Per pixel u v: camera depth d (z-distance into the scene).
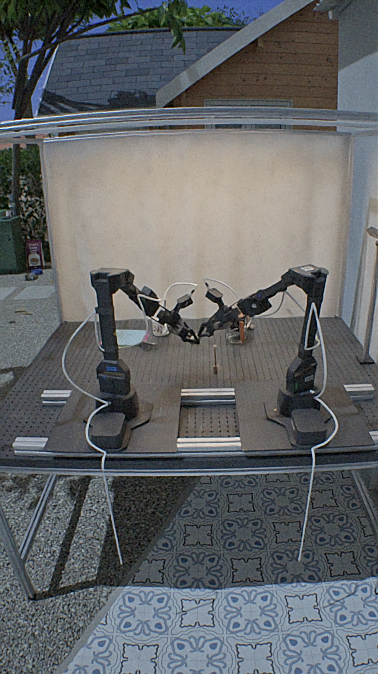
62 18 3.993
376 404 1.475
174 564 1.743
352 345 1.915
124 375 1.310
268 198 2.007
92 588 1.623
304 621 1.474
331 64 4.230
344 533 1.863
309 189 1.989
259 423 1.318
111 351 1.269
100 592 1.610
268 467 1.251
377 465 1.271
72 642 1.398
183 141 1.899
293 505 2.044
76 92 5.063
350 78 2.127
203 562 1.751
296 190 1.984
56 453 1.241
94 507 2.048
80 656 1.346
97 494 2.136
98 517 1.992
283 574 1.681
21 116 5.479
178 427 1.390
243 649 1.382
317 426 1.202
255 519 1.971
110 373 1.322
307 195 1.999
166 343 1.968
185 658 1.353
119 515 2.007
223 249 2.101
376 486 2.106
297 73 4.278
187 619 1.501
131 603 1.563
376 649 1.338
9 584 1.611
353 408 1.375
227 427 1.382
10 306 4.777
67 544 1.833
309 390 1.326
